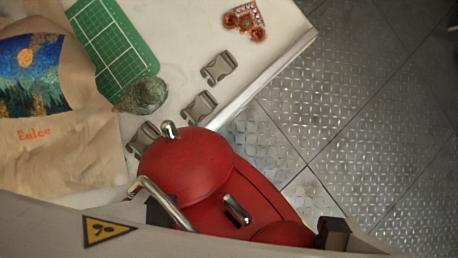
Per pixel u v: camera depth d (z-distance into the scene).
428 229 1.542
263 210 0.155
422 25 1.501
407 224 1.524
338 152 1.465
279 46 0.548
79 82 0.432
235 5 0.537
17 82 0.442
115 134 0.509
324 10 1.436
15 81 0.443
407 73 1.496
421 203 1.530
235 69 0.541
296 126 1.439
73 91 0.440
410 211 1.523
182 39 0.530
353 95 1.465
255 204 0.156
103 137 0.507
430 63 1.511
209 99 0.536
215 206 0.154
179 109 0.533
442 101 1.526
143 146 0.517
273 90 1.422
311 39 0.532
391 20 1.478
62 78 0.430
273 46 0.547
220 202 0.155
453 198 1.555
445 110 1.530
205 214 0.151
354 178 1.479
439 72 1.520
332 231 0.117
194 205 0.154
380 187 1.497
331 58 1.448
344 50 1.454
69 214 0.081
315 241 0.133
